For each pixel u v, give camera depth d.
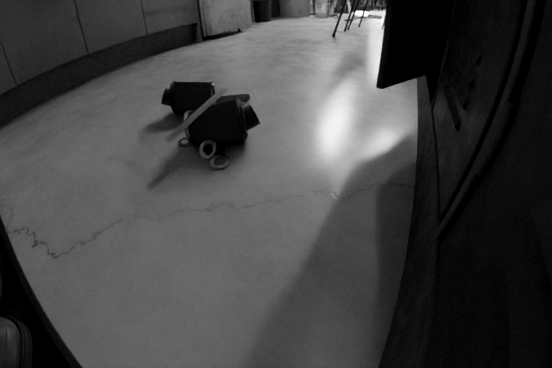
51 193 0.398
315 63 0.986
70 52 0.906
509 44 0.102
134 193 0.392
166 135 0.545
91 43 0.984
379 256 0.283
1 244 0.287
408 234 0.304
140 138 0.543
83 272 0.269
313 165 0.432
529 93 0.080
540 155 0.067
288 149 0.474
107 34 1.041
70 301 0.235
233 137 0.469
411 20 0.397
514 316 0.053
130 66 1.249
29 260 0.274
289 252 0.297
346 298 0.245
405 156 0.443
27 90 0.818
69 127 0.646
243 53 1.202
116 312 0.232
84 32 0.928
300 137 0.508
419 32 0.435
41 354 0.172
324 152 0.462
